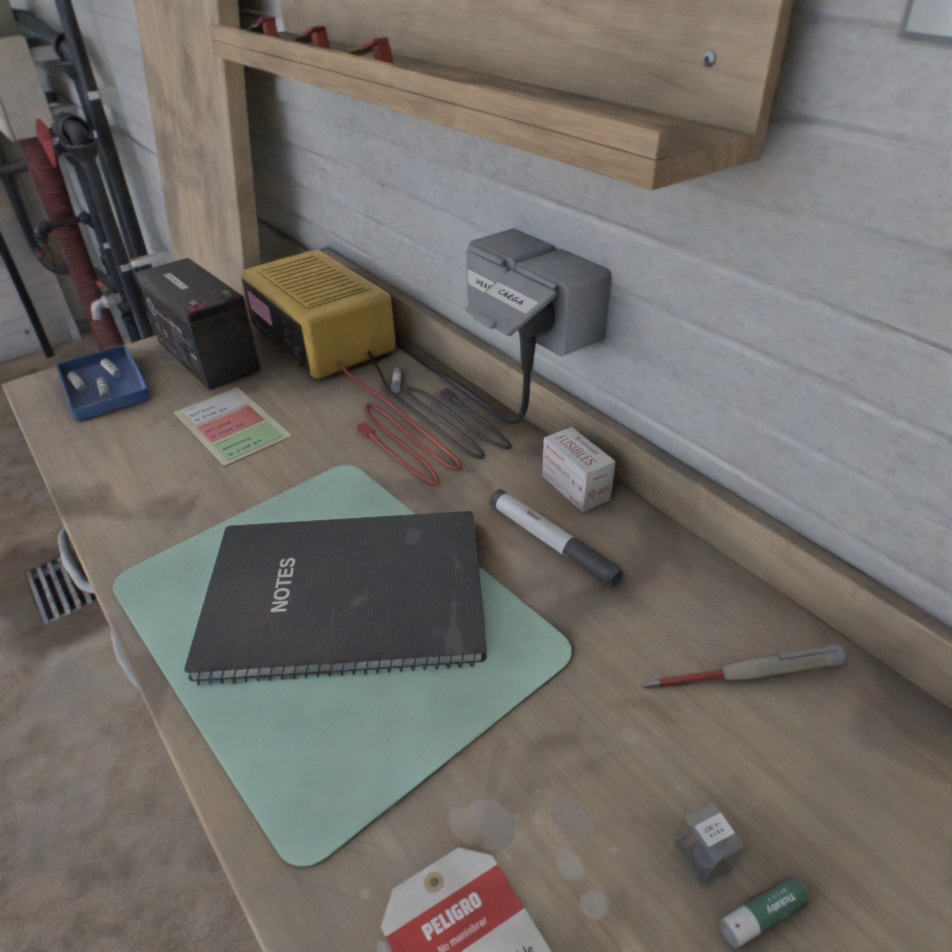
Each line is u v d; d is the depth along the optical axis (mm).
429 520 599
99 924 1176
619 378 622
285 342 814
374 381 800
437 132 686
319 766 442
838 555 511
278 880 392
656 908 378
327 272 838
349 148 833
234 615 522
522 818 417
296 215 1034
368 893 386
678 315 542
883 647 490
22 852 1268
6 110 1822
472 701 477
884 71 362
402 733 459
